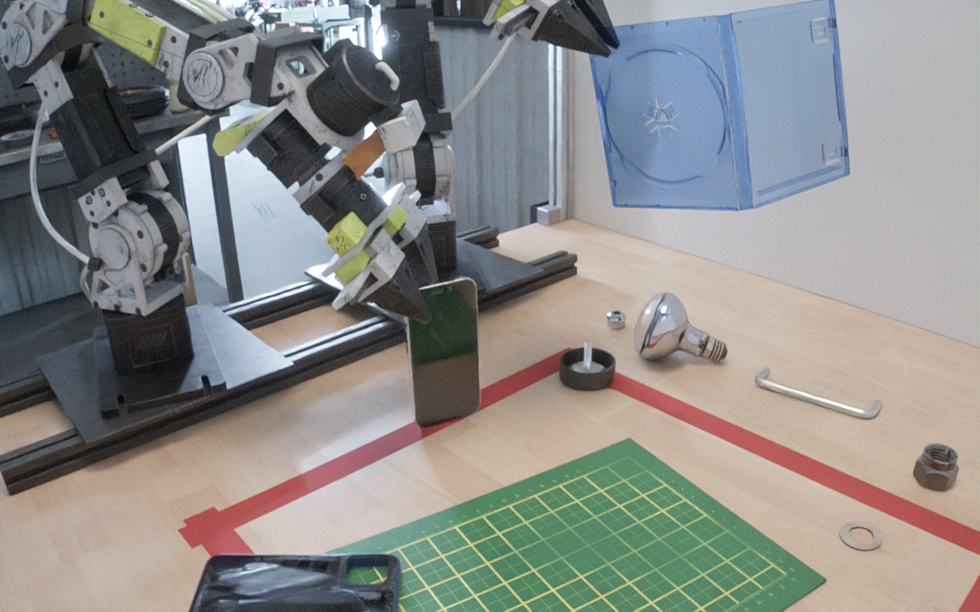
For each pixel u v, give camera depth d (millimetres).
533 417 785
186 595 554
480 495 672
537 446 738
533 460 718
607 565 583
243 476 696
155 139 2399
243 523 635
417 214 741
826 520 620
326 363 870
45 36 663
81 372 801
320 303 1037
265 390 823
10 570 562
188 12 677
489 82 3294
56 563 575
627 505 649
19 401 789
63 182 2236
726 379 843
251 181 5073
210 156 2560
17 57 679
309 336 959
